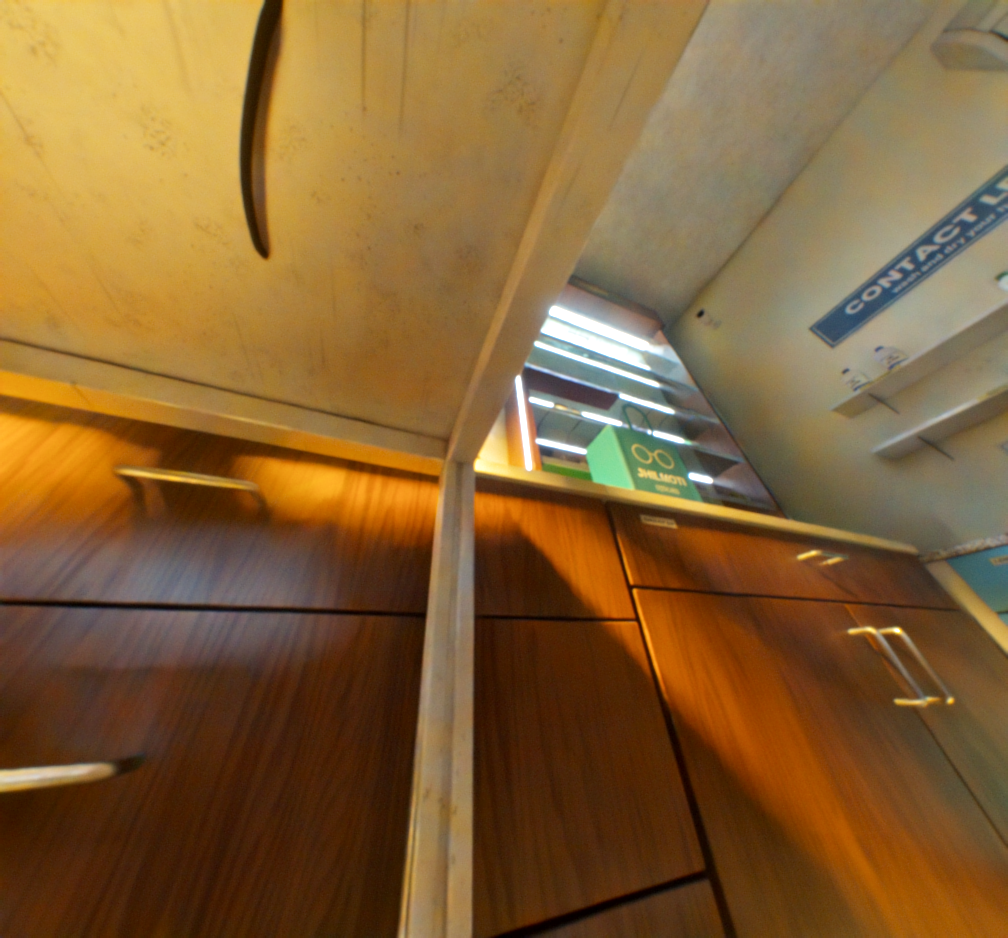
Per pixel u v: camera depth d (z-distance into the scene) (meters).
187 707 0.236
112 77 0.161
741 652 0.454
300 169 0.192
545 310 0.234
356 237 0.222
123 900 0.184
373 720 0.269
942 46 1.232
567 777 0.295
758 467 1.781
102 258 0.226
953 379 1.178
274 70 0.161
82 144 0.180
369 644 0.299
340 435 0.347
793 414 1.659
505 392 0.298
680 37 0.136
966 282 1.187
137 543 0.280
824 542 0.730
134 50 0.155
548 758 0.298
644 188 1.862
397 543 0.365
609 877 0.265
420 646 0.313
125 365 0.299
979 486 1.087
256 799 0.222
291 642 0.279
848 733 0.439
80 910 0.178
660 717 0.359
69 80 0.161
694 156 1.755
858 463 1.389
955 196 1.248
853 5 1.376
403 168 0.193
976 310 1.154
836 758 0.410
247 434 0.332
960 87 1.283
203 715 0.236
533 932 0.234
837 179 1.644
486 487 0.461
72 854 0.186
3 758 0.196
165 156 0.185
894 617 0.652
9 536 0.254
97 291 0.244
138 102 0.168
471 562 0.318
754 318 1.946
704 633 0.450
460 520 0.348
